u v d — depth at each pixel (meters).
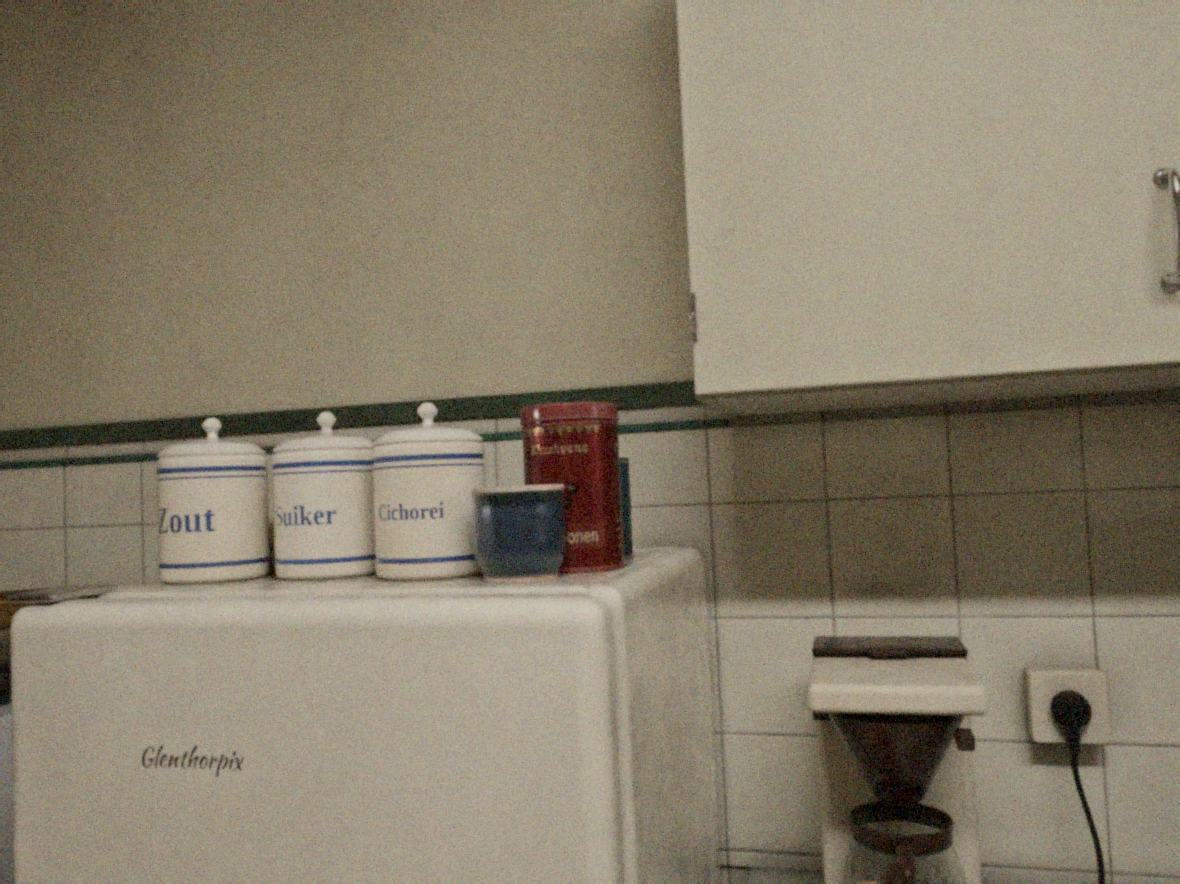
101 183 1.548
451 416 1.360
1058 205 0.881
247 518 0.973
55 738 0.823
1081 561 1.132
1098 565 1.127
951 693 0.880
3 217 1.601
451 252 1.375
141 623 0.805
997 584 1.156
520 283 1.344
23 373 1.578
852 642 1.084
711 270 0.968
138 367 1.516
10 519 1.568
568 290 1.324
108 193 1.544
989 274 0.896
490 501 0.822
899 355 0.915
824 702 0.910
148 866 0.793
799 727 1.214
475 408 1.350
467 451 0.903
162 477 0.963
